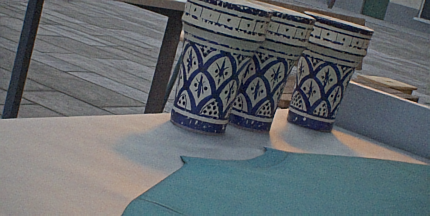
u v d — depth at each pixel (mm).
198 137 865
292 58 959
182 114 886
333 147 1006
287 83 4224
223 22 852
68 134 739
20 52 3243
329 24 1050
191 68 877
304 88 1080
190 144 825
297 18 936
